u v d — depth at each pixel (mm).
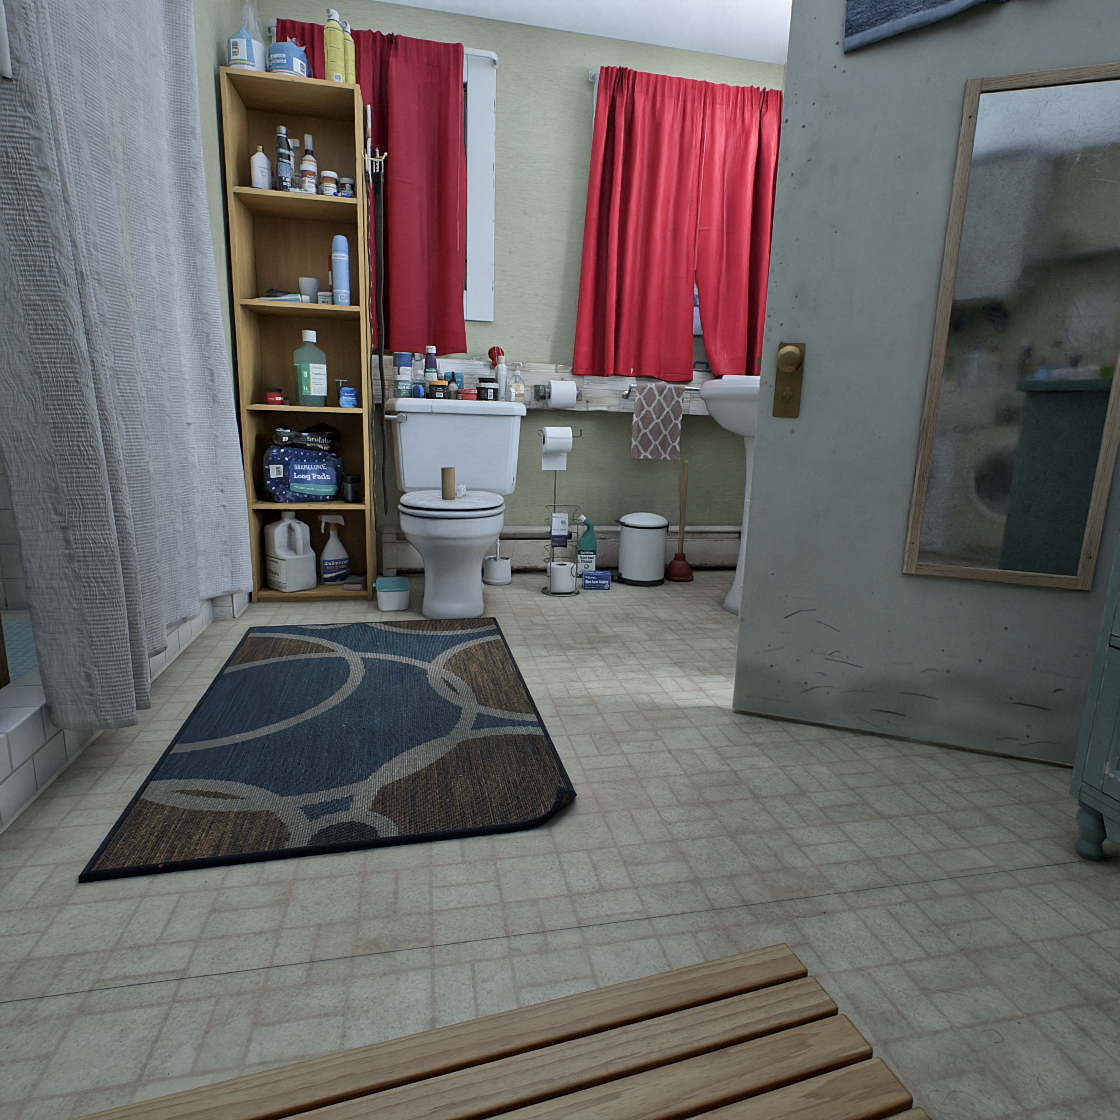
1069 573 1382
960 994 866
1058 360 1326
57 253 1141
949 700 1504
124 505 1278
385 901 995
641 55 2771
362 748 1417
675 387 2889
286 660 1890
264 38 2490
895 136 1354
